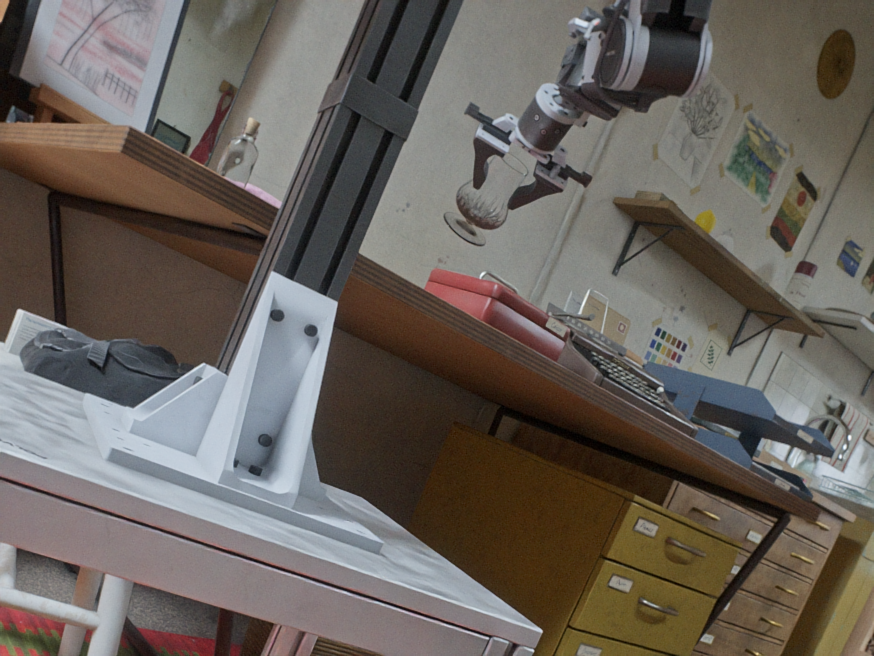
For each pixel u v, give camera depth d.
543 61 2.375
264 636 1.700
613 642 1.730
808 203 3.185
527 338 1.402
